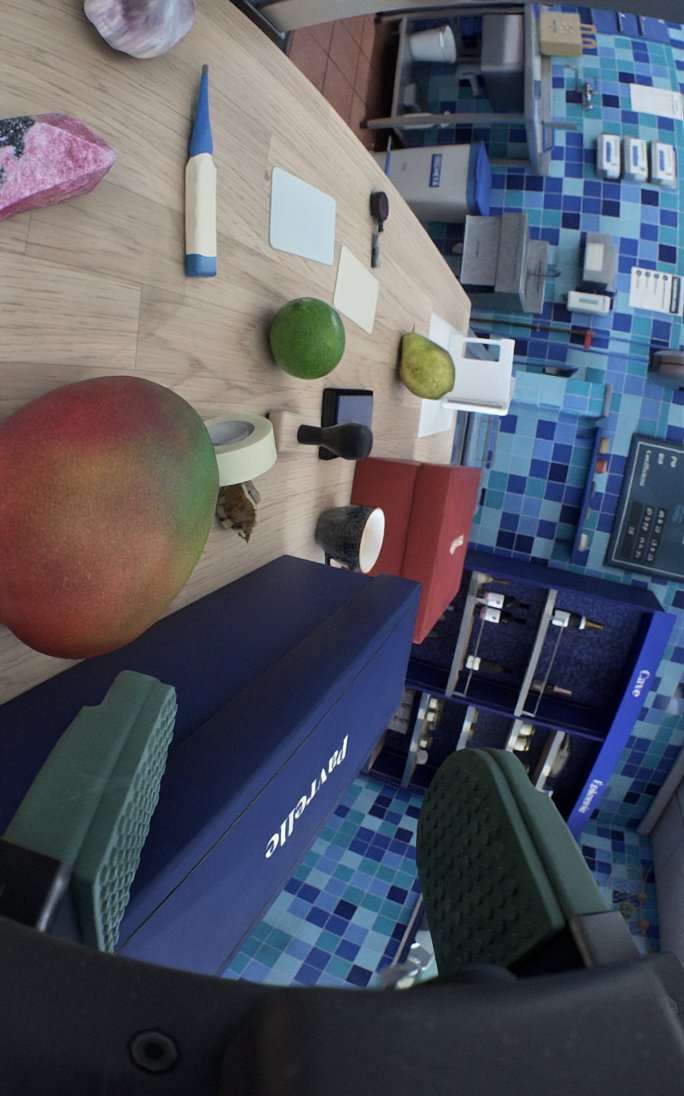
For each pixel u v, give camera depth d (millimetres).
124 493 137
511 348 756
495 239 1932
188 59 168
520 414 2423
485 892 72
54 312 168
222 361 280
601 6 131
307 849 253
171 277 222
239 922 181
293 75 243
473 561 2469
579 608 2505
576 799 2567
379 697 326
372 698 307
